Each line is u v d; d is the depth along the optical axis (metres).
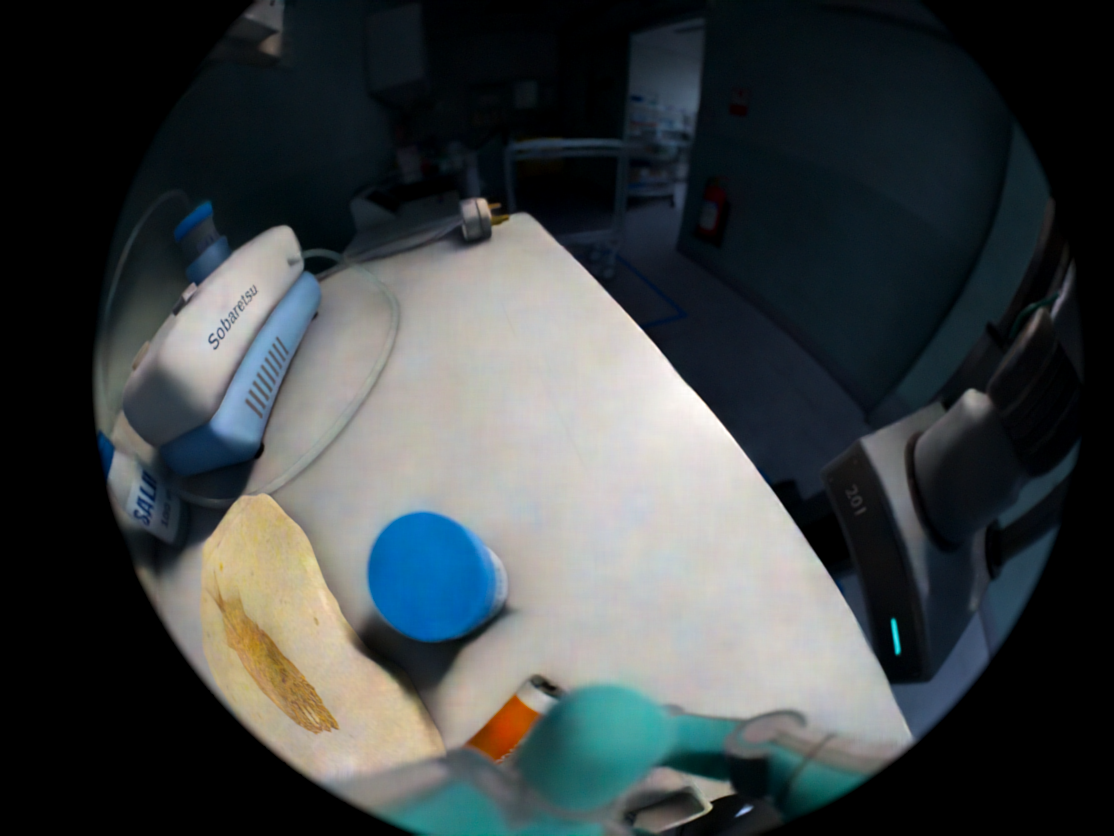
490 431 0.136
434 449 0.127
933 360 0.714
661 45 2.683
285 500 0.092
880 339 1.029
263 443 0.111
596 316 0.200
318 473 0.108
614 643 0.074
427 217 0.524
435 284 0.234
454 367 0.165
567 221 2.864
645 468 0.125
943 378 0.669
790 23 0.531
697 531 0.104
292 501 0.093
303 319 0.172
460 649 0.067
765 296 1.724
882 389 1.067
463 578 0.059
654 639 0.074
